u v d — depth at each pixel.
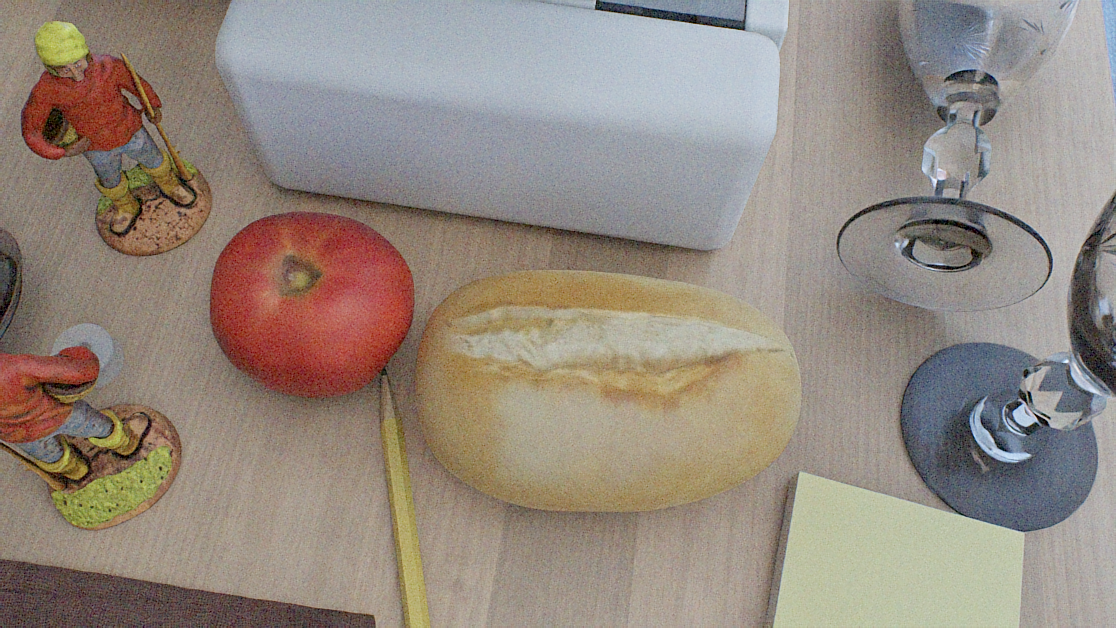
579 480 0.276
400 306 0.298
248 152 0.372
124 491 0.306
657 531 0.313
